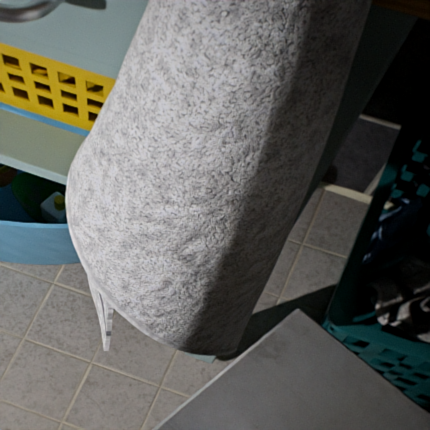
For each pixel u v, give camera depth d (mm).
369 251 1067
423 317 1025
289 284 1096
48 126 717
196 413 364
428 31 822
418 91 906
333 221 1131
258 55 304
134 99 357
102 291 506
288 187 407
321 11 290
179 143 357
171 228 418
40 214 1125
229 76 315
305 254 1112
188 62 317
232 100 326
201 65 315
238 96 324
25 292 1089
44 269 1101
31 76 653
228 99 326
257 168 372
